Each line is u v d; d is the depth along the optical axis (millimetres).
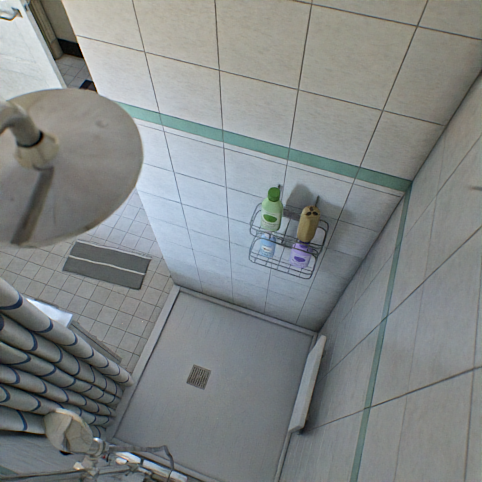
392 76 823
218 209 1529
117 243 2721
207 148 1233
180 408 2192
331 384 1340
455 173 717
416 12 705
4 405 1197
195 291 2482
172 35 922
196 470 2054
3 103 330
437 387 518
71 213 364
